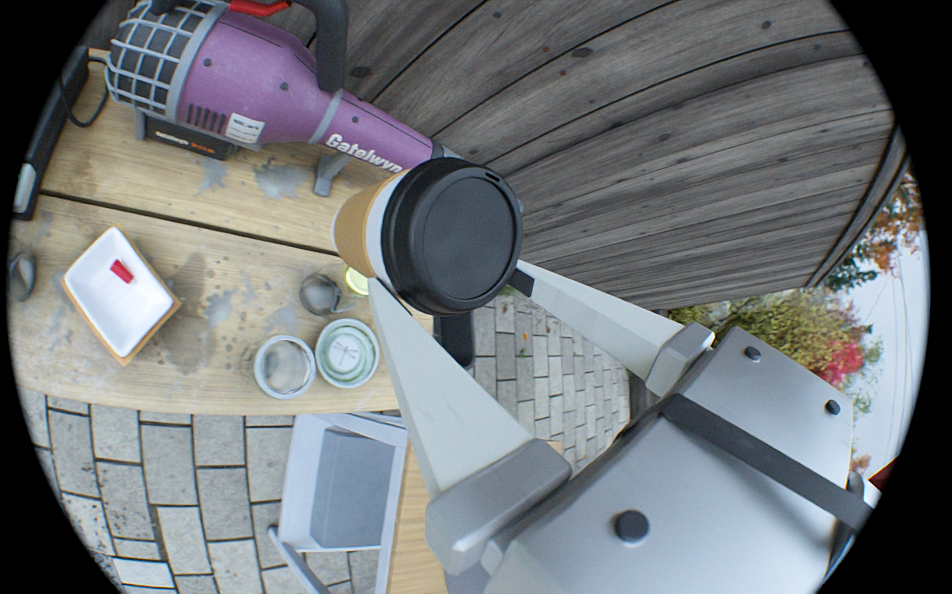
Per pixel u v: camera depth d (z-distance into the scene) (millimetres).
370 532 800
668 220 993
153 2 148
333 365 448
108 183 261
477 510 57
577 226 1065
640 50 397
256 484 820
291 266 436
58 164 200
